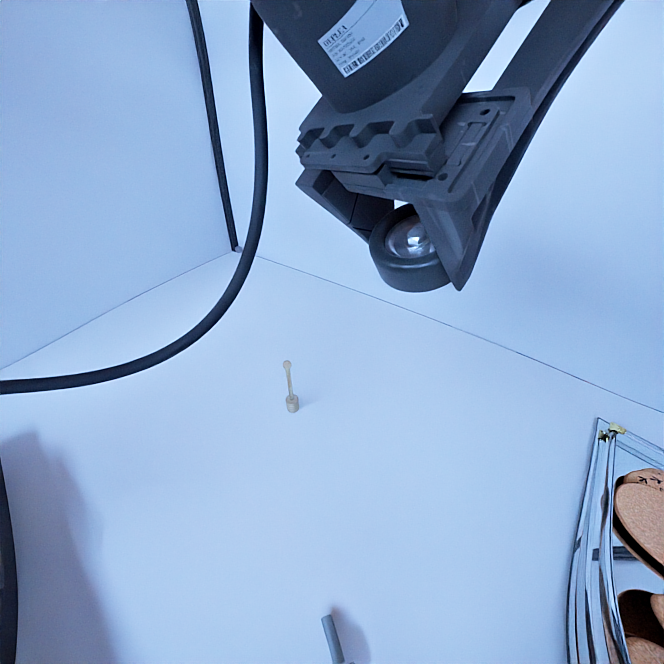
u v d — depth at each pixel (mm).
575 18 70
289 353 520
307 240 704
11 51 359
